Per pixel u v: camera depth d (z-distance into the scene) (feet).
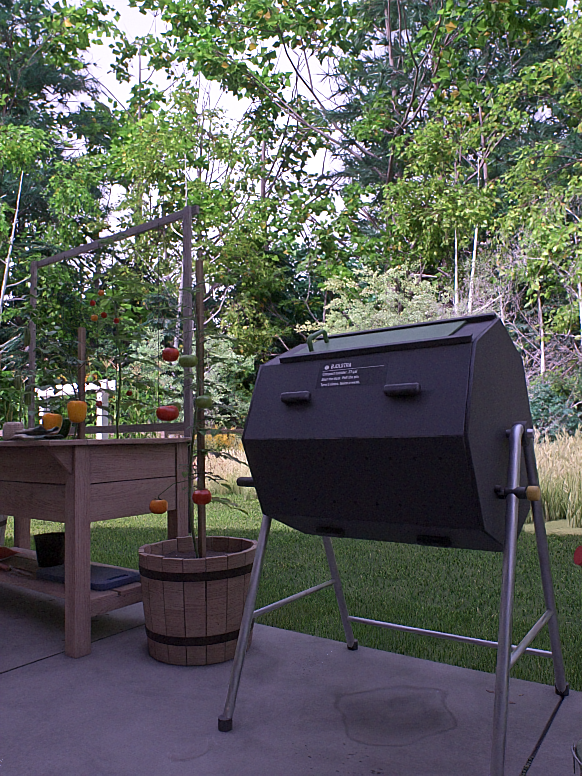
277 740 4.643
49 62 96.469
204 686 5.700
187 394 8.240
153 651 6.433
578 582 9.140
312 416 4.756
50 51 94.419
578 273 34.514
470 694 5.378
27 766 4.299
